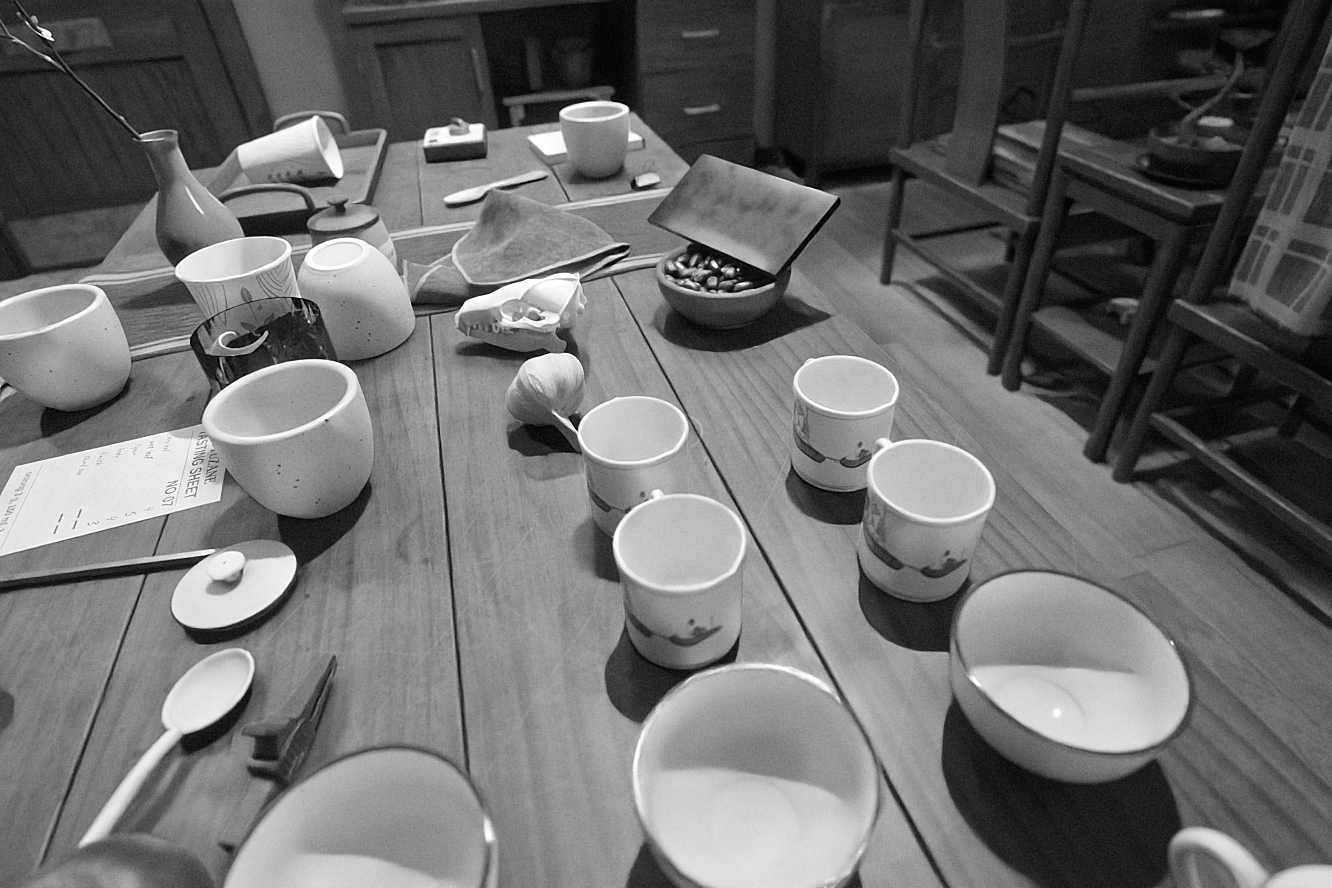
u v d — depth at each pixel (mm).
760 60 2996
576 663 381
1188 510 1482
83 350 557
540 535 456
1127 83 3094
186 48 2426
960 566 389
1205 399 1775
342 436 441
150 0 2329
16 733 362
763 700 320
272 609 418
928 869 296
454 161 1071
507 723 356
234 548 443
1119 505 1502
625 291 714
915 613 397
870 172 3155
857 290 2294
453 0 2095
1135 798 315
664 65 2346
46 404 573
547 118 2865
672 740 312
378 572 437
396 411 569
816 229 615
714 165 706
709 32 2292
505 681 375
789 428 531
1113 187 1390
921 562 382
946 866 297
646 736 290
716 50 2365
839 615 398
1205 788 317
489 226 772
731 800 315
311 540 461
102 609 423
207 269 564
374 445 536
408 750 288
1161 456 1616
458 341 651
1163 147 1304
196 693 371
